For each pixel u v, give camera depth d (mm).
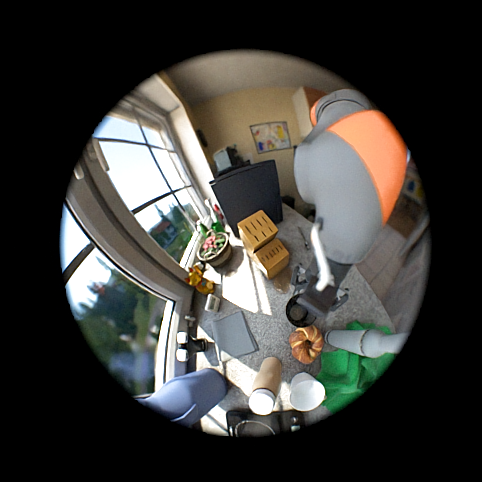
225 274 441
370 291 136
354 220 57
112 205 99
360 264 725
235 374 132
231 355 180
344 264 92
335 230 81
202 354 191
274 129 778
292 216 600
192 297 385
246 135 838
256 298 314
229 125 713
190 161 634
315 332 150
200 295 390
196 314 321
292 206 1367
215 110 526
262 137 864
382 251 571
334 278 102
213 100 409
